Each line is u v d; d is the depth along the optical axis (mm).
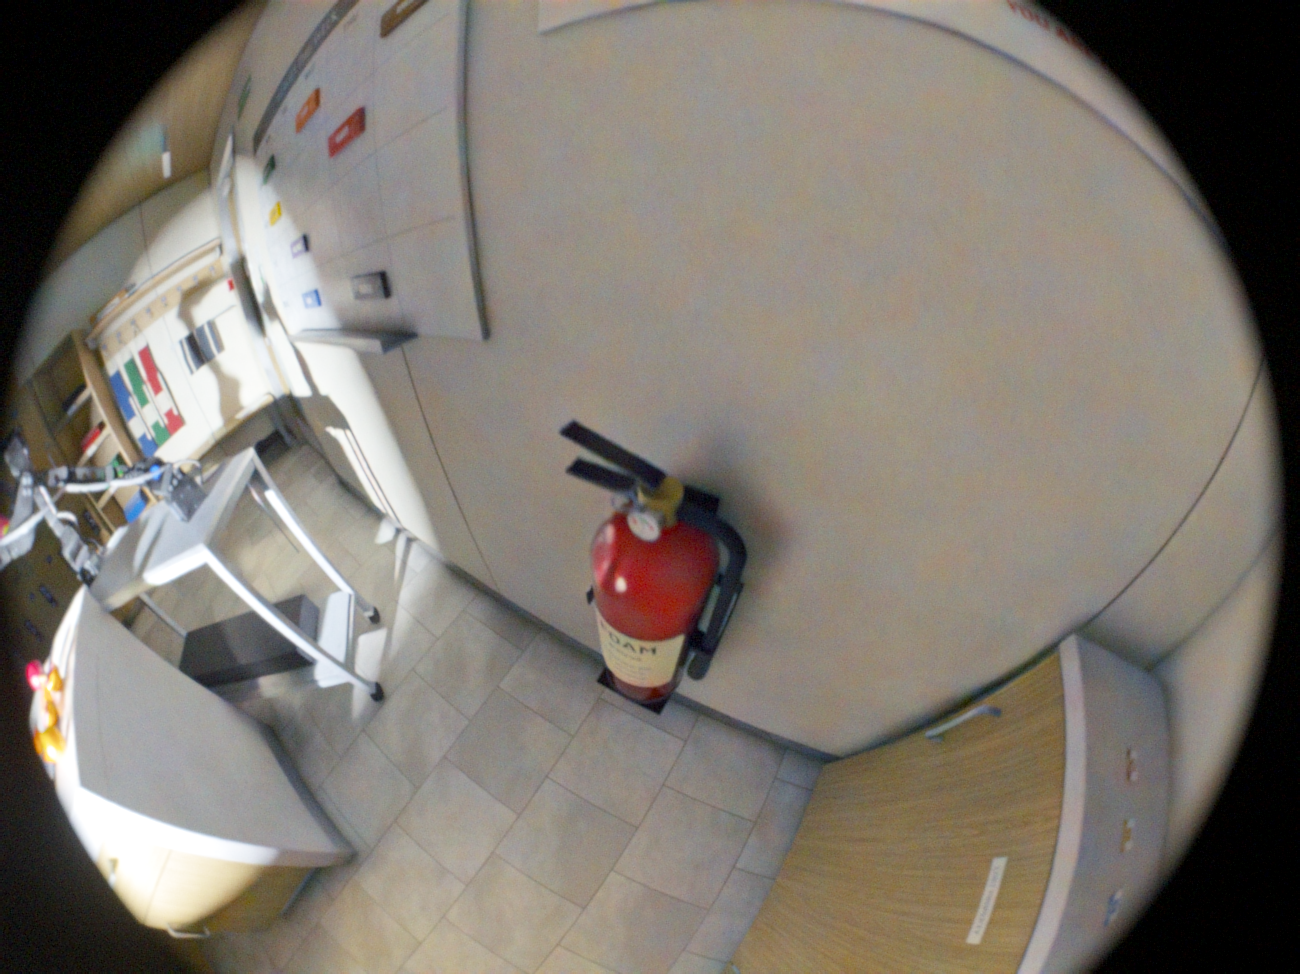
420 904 506
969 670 384
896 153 131
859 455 312
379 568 1339
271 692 711
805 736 796
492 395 523
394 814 699
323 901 385
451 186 286
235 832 227
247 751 512
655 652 438
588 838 743
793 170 180
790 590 479
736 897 606
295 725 807
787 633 545
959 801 270
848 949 213
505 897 584
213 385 1362
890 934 181
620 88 172
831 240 206
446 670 1071
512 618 1231
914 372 236
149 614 835
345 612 951
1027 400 183
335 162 291
